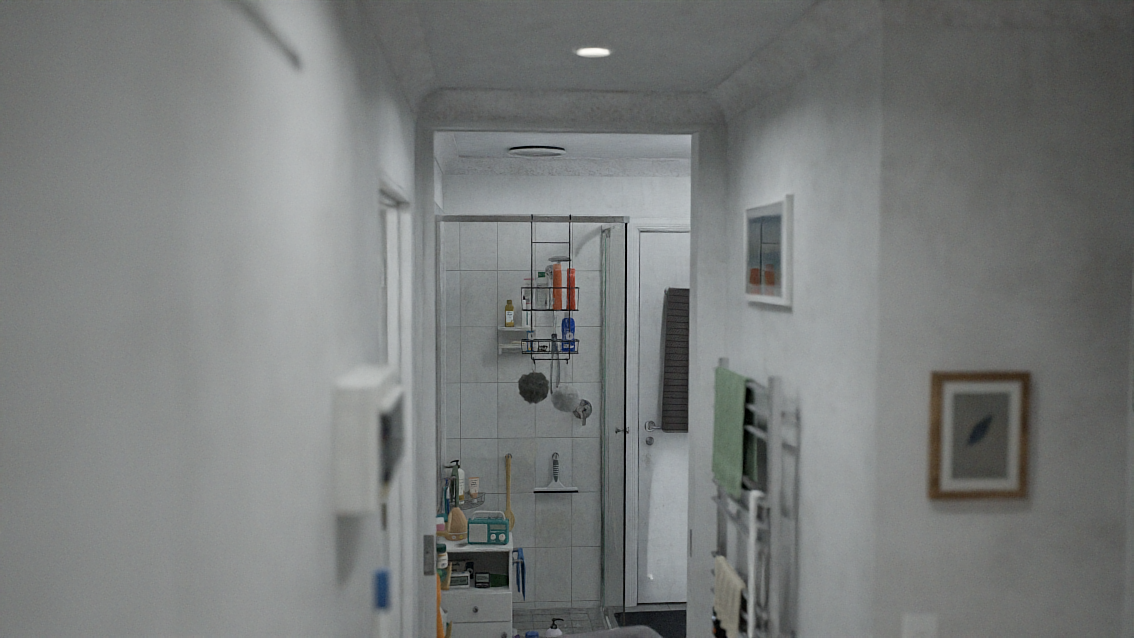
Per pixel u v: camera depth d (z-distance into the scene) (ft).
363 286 6.341
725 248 11.012
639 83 10.142
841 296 7.393
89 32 1.987
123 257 2.169
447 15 7.451
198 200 2.727
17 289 1.683
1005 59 6.671
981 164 6.697
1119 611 6.948
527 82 10.102
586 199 17.125
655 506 17.510
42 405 1.776
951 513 6.813
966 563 6.840
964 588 6.849
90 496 1.988
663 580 17.593
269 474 3.596
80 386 1.941
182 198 2.585
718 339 11.061
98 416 2.029
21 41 1.699
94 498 2.008
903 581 6.812
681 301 17.096
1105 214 6.784
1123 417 6.873
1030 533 6.865
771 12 7.342
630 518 17.426
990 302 6.754
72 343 1.904
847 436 7.273
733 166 10.670
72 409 1.903
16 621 1.677
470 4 7.141
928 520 6.802
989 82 6.671
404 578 10.272
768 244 9.125
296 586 4.092
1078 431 6.853
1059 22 6.648
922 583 6.823
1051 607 6.906
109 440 2.088
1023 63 6.683
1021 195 6.731
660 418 17.432
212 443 2.860
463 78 9.900
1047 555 6.884
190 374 2.652
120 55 2.154
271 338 3.633
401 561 10.260
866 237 6.899
